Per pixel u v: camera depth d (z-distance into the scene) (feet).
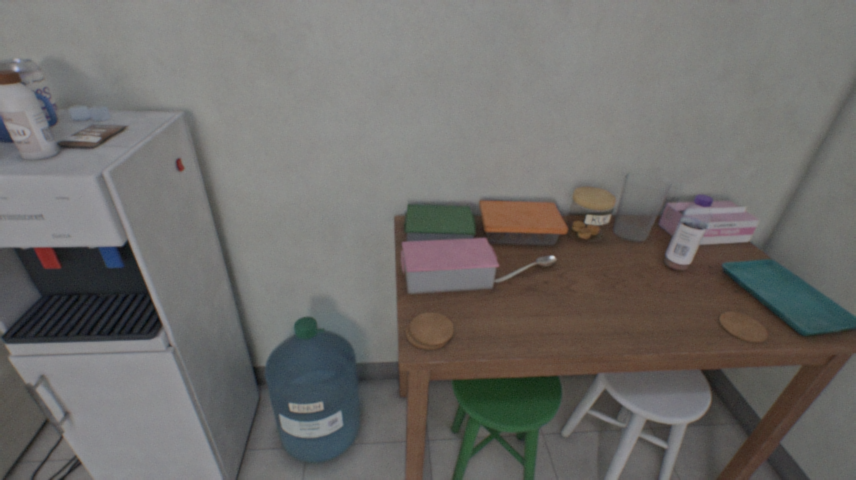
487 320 2.983
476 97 3.660
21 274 3.081
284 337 4.976
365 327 4.999
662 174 4.225
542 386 3.839
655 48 3.566
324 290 4.651
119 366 3.135
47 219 2.463
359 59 3.417
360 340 5.106
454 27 3.350
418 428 3.120
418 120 3.725
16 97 2.314
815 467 4.284
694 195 4.391
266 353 5.091
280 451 4.671
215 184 3.885
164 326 3.051
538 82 3.636
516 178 4.112
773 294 3.352
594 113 3.826
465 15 3.311
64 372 3.121
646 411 3.675
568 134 3.913
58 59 3.238
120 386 3.248
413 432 3.141
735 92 3.832
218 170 3.816
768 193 4.456
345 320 4.913
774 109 3.952
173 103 3.478
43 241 2.537
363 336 5.075
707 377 5.725
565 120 3.838
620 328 2.977
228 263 4.358
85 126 2.968
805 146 4.191
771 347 2.892
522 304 3.140
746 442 3.852
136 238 2.675
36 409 4.593
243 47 3.300
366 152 3.843
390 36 3.346
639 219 4.285
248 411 4.768
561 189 4.220
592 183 4.213
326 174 3.924
